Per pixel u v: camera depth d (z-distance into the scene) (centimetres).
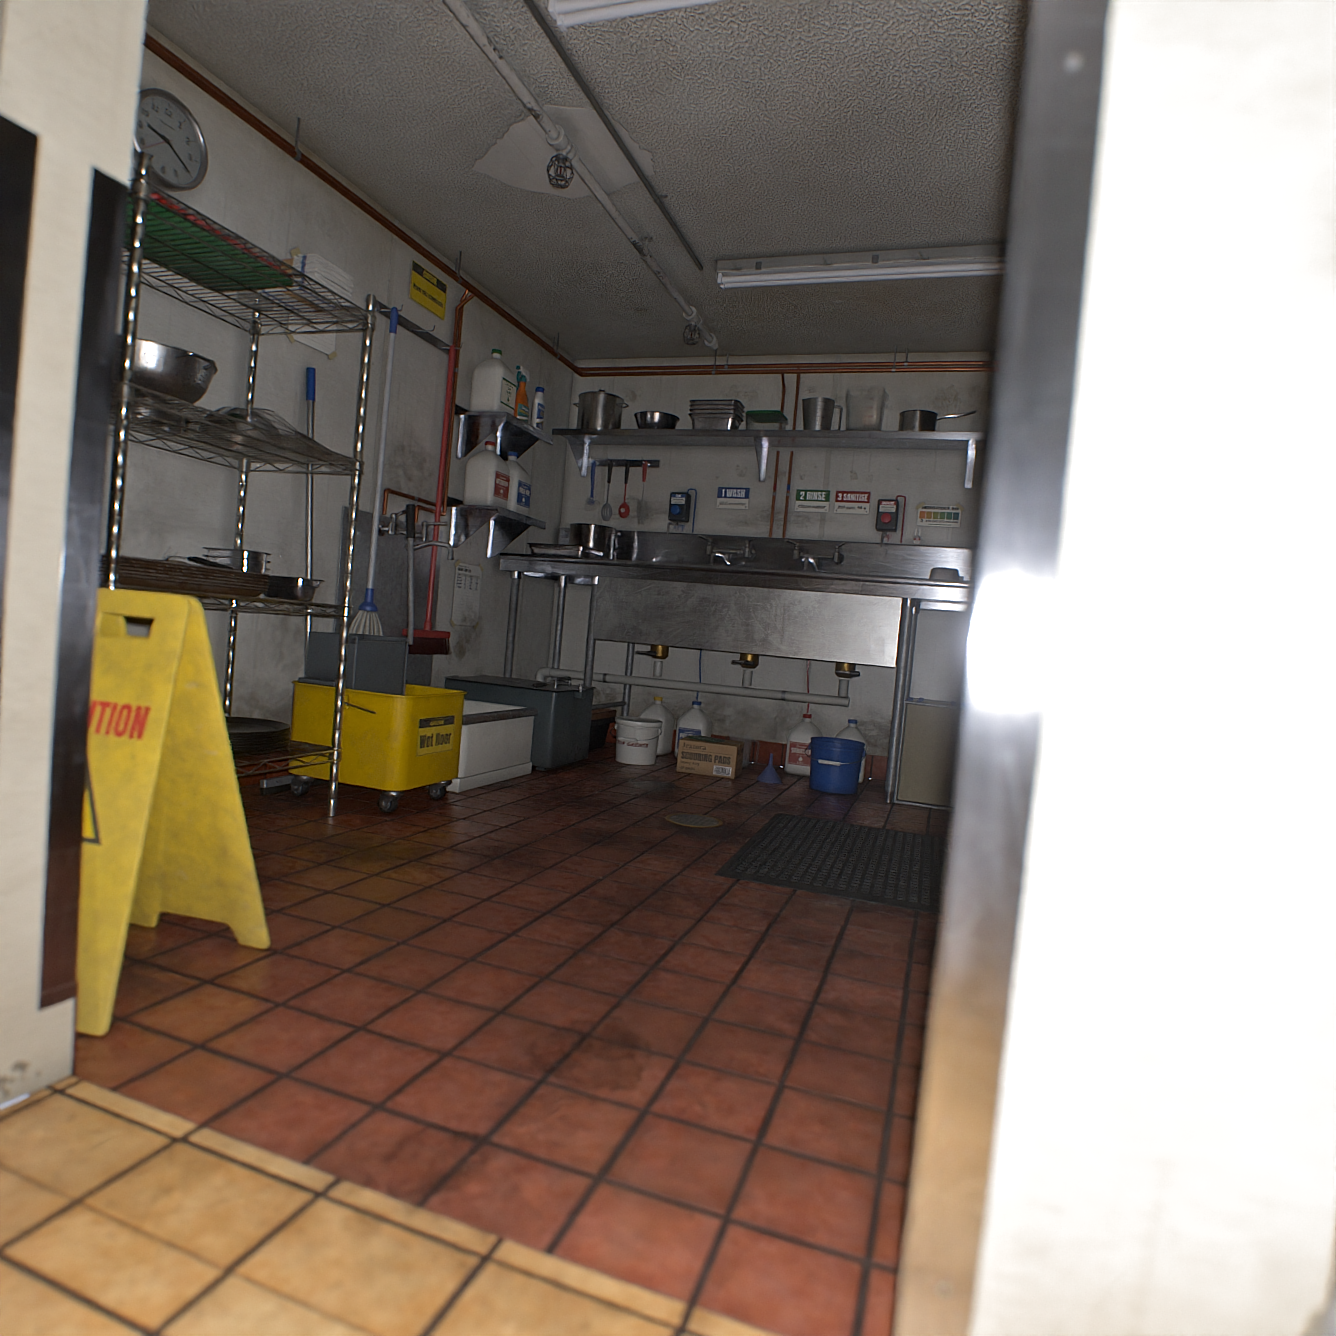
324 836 220.9
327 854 205.2
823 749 359.9
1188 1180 49.7
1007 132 227.6
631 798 310.0
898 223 282.8
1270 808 48.2
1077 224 51.2
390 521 326.2
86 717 100.0
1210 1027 49.3
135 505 224.3
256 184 250.2
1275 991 48.2
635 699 451.7
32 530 92.0
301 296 225.5
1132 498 50.5
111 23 93.7
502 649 418.9
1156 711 50.2
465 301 349.5
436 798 276.5
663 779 357.0
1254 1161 48.5
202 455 242.8
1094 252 51.0
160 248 202.0
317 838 218.4
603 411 428.3
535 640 451.2
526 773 338.2
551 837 242.3
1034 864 52.5
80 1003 112.6
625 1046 123.5
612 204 275.9
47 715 95.6
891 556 402.7
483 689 356.7
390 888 184.5
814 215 282.9
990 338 376.0
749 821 288.4
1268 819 48.3
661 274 324.9
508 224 309.1
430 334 337.5
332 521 296.6
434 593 358.6
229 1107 99.4
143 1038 112.4
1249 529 48.5
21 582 91.4
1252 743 48.5
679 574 372.6
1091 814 51.4
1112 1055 51.1
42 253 89.7
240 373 252.5
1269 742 48.2
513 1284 76.4
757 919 186.4
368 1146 94.5
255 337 251.1
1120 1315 50.9
